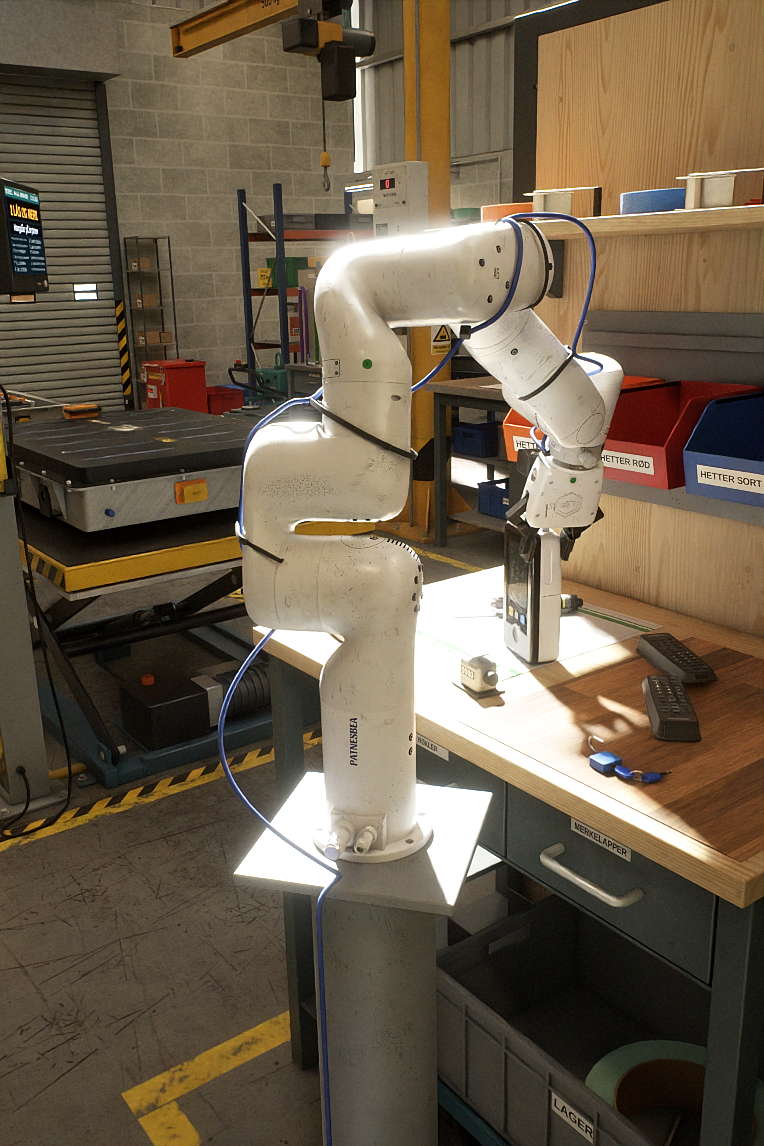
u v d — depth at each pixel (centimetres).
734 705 137.8
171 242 1014.0
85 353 980.8
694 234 160.0
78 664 408.2
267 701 352.2
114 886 258.5
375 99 1086.2
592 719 134.7
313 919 107.5
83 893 255.9
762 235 150.7
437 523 562.4
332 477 93.8
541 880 128.7
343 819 101.2
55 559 288.3
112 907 249.9
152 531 316.6
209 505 313.9
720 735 129.1
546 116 179.6
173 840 278.9
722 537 166.2
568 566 195.8
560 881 125.1
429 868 99.5
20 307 936.0
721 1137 111.0
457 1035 167.7
